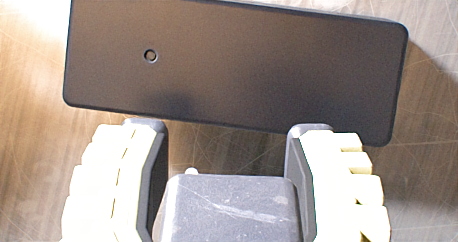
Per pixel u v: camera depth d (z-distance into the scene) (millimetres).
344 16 270
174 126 310
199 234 121
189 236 121
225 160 312
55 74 309
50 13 305
